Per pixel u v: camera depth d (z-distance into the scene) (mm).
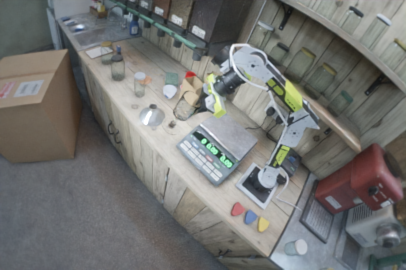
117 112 962
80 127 1622
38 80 924
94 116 1656
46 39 2072
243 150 797
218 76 497
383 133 599
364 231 647
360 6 445
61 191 1181
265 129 1104
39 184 1122
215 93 510
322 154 881
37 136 1018
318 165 928
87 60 1016
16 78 857
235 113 1101
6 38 1458
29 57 1026
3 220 789
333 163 854
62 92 1193
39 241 861
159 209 1411
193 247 1287
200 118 981
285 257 615
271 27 649
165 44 1288
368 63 534
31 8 1522
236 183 791
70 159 1383
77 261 910
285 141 544
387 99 534
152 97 973
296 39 698
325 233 706
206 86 567
